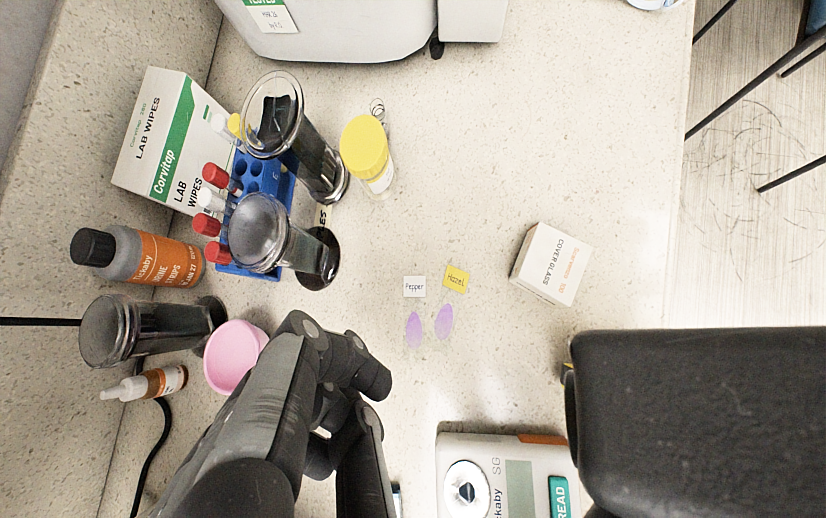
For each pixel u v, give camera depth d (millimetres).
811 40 604
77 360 264
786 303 914
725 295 952
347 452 108
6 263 213
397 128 284
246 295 297
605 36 251
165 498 66
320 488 255
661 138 231
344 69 307
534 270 211
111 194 270
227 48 349
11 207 212
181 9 306
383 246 271
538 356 230
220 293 305
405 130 282
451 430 237
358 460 97
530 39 266
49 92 222
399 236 269
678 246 999
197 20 325
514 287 241
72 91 234
